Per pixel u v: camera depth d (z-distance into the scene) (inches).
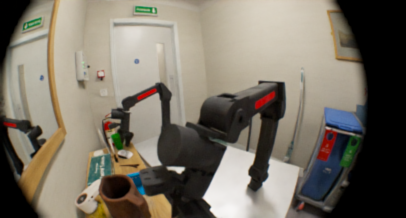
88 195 11.00
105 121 56.95
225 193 17.08
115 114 25.88
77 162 18.71
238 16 54.40
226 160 25.82
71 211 8.34
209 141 7.17
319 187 18.61
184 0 63.61
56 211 5.61
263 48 49.22
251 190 16.35
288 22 34.80
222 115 7.28
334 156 16.46
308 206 22.07
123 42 58.33
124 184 12.72
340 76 22.04
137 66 64.91
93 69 50.29
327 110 24.52
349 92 19.32
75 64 30.87
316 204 17.37
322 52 26.64
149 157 29.49
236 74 66.27
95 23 45.70
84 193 11.44
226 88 74.46
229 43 64.80
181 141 5.89
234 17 56.59
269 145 13.56
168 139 6.77
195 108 86.71
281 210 10.53
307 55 32.71
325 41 24.01
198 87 85.55
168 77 75.76
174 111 81.61
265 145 14.03
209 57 80.51
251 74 58.41
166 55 72.79
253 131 63.11
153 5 59.56
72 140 19.95
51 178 8.08
